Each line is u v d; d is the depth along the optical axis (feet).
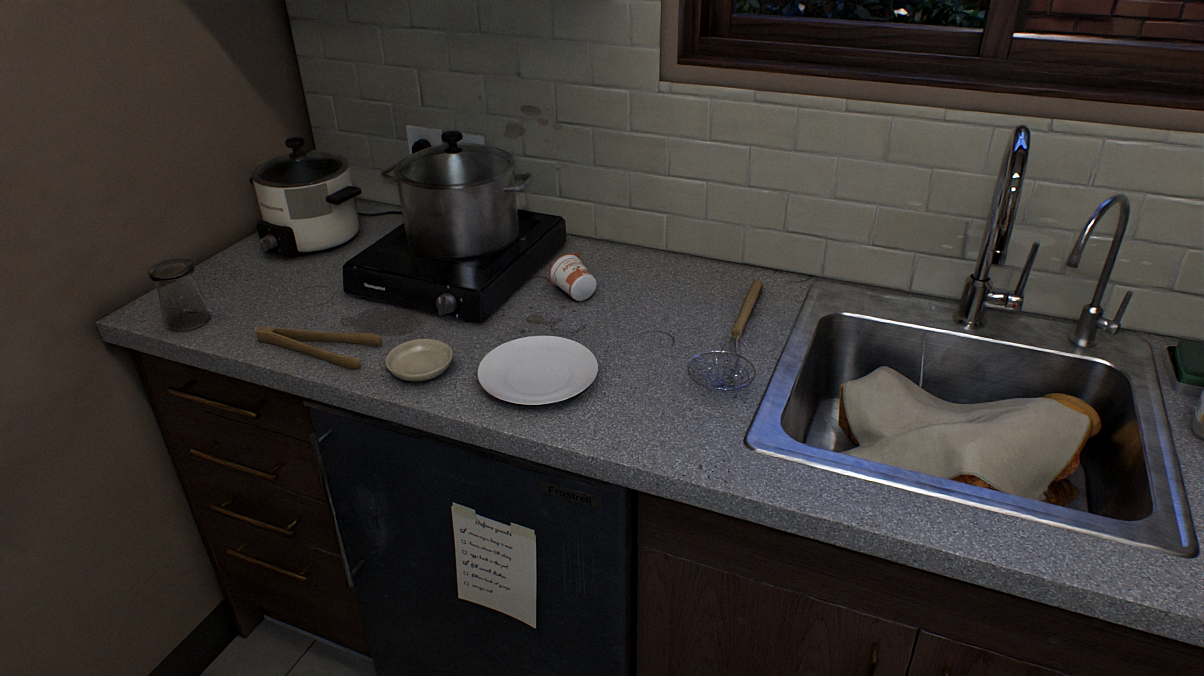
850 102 4.431
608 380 4.151
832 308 4.691
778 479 3.514
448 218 4.699
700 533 3.826
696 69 4.715
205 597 6.006
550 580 4.241
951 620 3.489
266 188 5.143
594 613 4.232
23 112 4.164
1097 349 4.287
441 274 4.692
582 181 5.339
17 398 4.426
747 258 5.141
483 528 4.242
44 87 4.236
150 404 5.229
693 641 4.235
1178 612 2.897
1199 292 4.212
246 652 6.269
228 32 5.220
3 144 4.106
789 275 5.049
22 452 4.511
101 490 5.020
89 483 4.934
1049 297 4.525
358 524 4.695
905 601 3.537
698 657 4.284
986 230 4.248
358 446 4.324
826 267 4.961
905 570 3.453
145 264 4.994
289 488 5.042
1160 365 4.168
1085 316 4.254
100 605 5.177
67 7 4.263
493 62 5.167
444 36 5.218
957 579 3.369
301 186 5.116
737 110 4.699
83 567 5.009
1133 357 4.219
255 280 5.129
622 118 5.007
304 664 6.170
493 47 5.115
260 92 5.555
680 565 3.988
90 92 4.466
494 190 4.725
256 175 5.240
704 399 4.002
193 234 5.277
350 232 5.471
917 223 4.612
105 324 4.713
